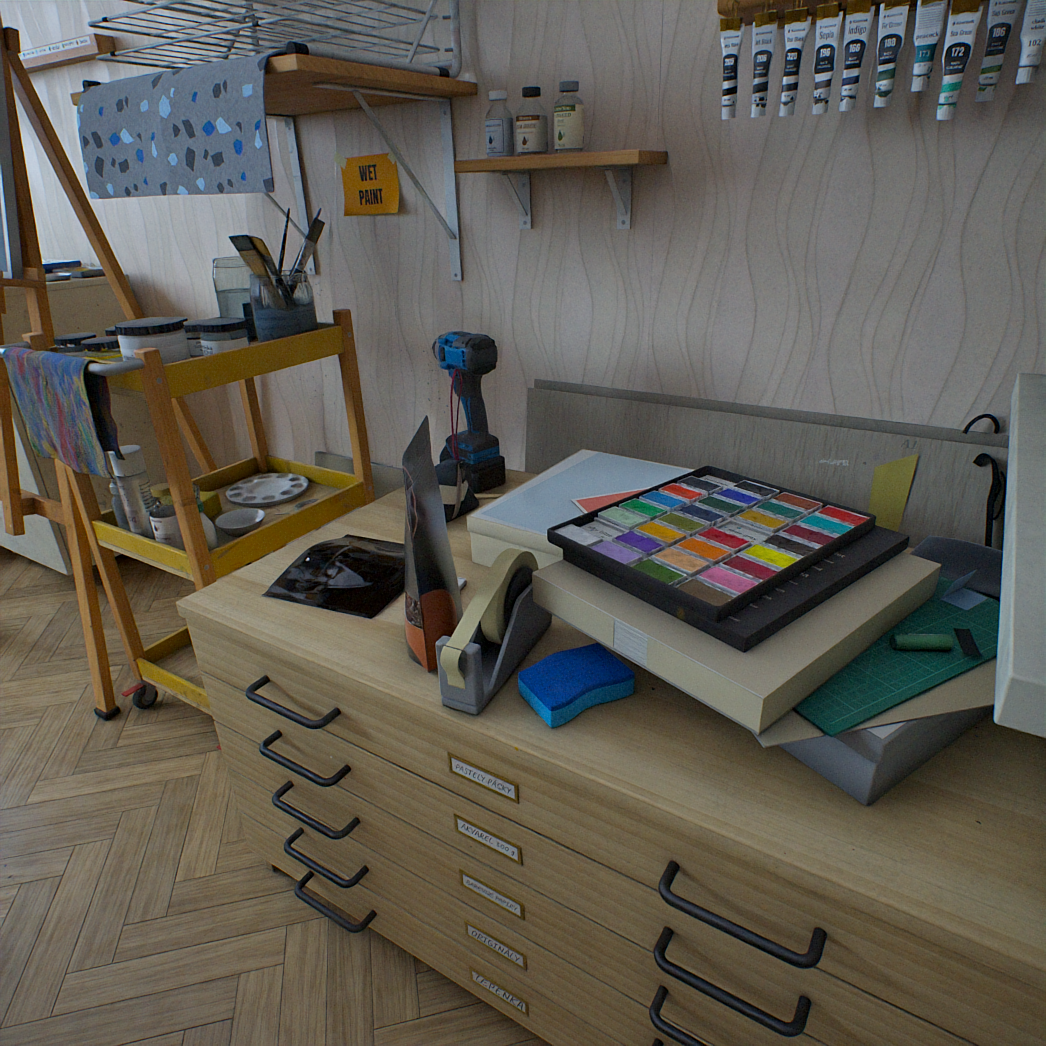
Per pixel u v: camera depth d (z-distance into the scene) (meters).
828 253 1.031
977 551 0.855
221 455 2.038
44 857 1.183
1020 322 0.943
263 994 0.969
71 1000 0.970
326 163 1.448
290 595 0.920
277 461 1.625
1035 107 0.856
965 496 1.022
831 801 0.591
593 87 1.117
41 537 1.940
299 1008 0.951
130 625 1.448
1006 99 0.867
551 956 0.772
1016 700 0.383
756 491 0.840
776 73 0.982
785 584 0.662
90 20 1.652
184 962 1.013
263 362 1.212
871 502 1.089
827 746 0.602
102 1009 0.957
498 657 0.728
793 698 0.578
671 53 1.041
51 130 1.419
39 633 1.801
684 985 0.670
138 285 1.941
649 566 0.682
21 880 1.144
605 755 0.647
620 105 1.105
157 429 1.088
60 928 1.066
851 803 0.589
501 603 0.730
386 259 1.459
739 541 0.721
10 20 1.804
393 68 1.075
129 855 1.182
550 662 0.731
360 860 0.924
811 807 0.586
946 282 0.969
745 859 0.564
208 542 1.217
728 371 1.173
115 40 1.633
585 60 1.108
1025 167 0.881
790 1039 0.621
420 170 1.338
